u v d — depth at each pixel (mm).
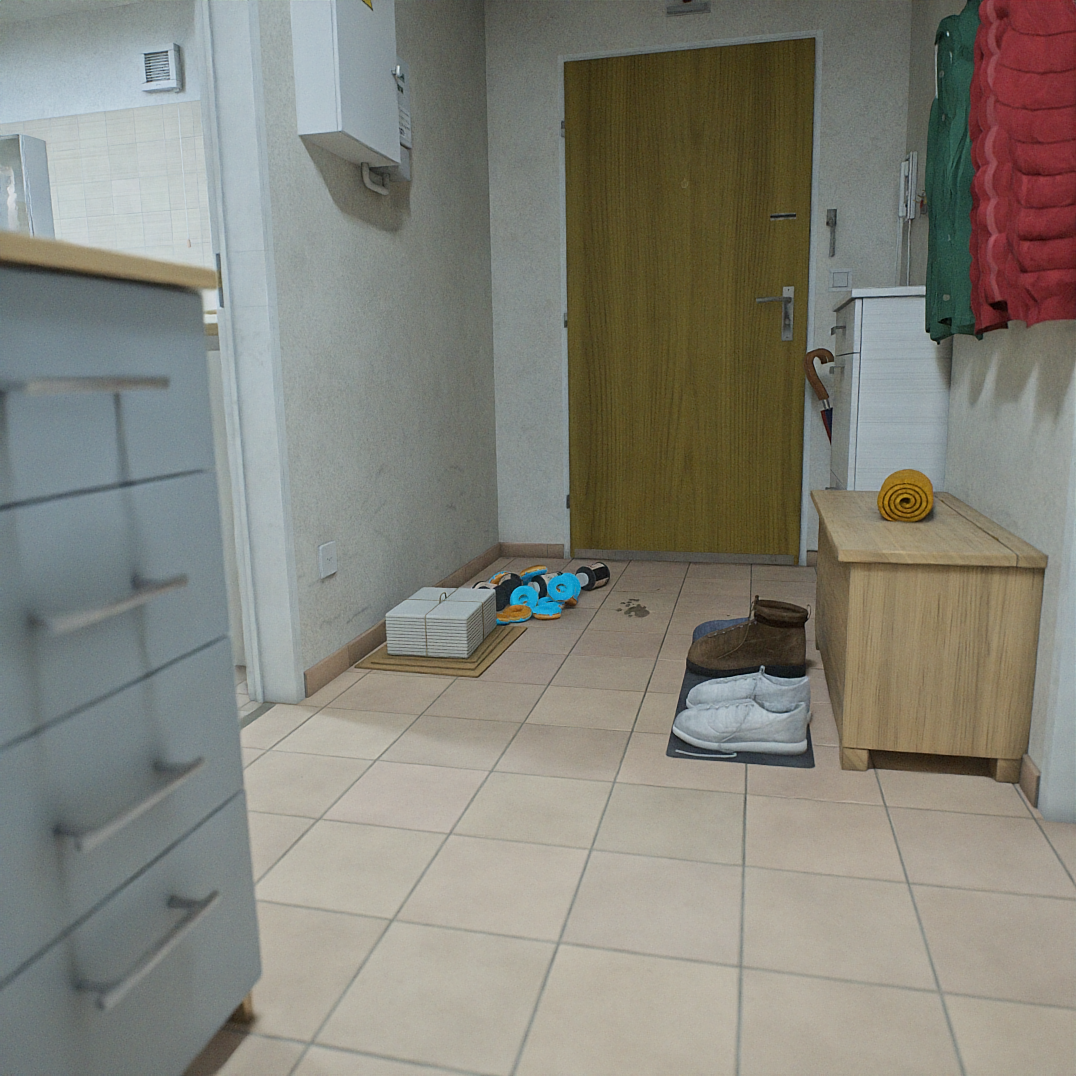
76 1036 760
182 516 891
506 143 3493
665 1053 1007
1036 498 1621
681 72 3275
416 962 1175
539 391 3647
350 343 2367
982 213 1572
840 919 1249
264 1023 1065
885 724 1679
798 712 1762
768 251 3320
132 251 3971
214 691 952
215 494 945
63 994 744
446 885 1354
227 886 983
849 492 2380
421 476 2901
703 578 3349
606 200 3424
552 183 3480
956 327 1944
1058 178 1361
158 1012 869
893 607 1636
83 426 754
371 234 2476
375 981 1138
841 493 2364
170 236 3912
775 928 1233
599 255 3469
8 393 676
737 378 3432
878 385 2407
